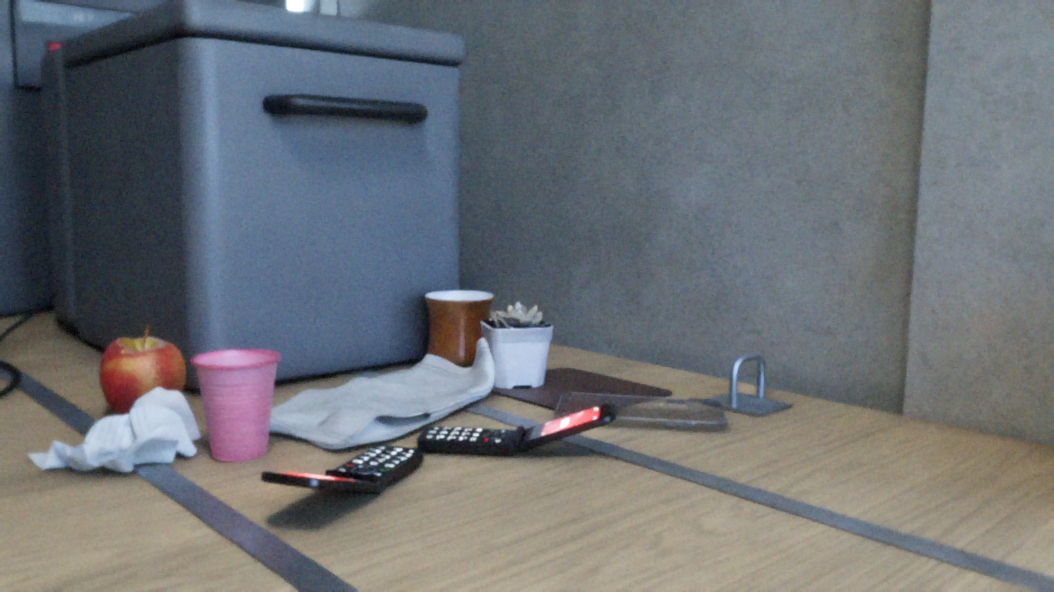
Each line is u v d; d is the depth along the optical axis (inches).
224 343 35.80
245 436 27.76
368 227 39.79
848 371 38.13
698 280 43.66
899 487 26.22
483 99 54.53
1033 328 31.00
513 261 53.68
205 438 30.29
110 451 26.75
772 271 40.56
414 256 41.66
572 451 29.37
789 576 20.22
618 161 46.87
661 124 44.58
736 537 22.41
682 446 30.06
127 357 31.29
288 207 37.06
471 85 55.27
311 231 37.90
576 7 48.21
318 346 38.71
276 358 28.13
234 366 26.95
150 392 29.38
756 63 40.30
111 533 22.16
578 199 49.25
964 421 32.91
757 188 40.79
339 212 38.72
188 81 34.21
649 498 25.10
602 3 46.82
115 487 25.42
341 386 37.02
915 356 34.16
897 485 26.40
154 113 36.48
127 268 40.37
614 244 47.55
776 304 40.54
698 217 43.36
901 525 23.30
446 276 43.07
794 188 39.40
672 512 24.06
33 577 19.67
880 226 36.62
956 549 21.65
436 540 22.01
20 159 55.52
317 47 37.45
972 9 31.63
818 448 30.00
